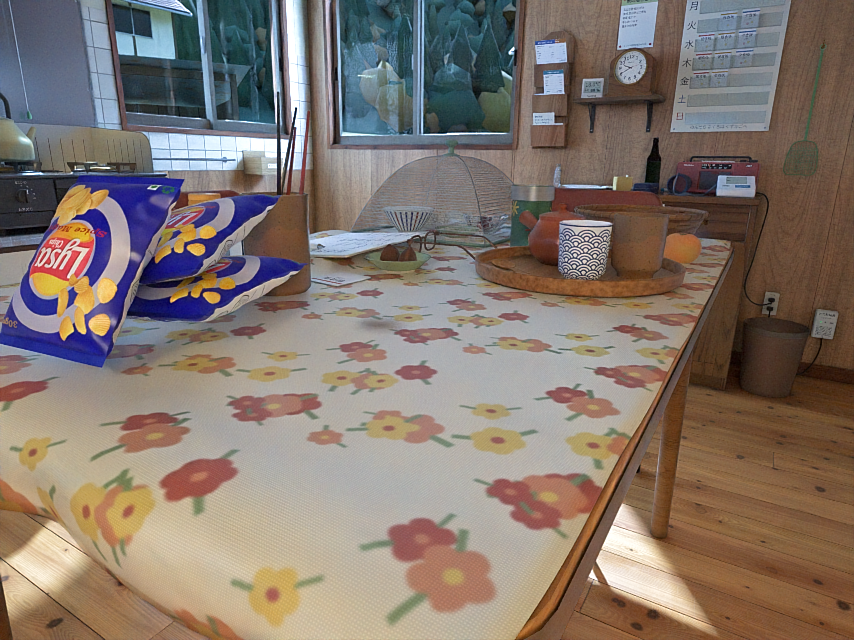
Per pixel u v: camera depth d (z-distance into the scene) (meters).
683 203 2.117
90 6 2.270
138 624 1.061
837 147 2.138
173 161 2.688
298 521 0.244
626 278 0.767
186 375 0.424
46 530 1.323
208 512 0.253
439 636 0.191
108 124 2.402
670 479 1.278
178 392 0.391
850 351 2.266
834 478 1.593
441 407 0.378
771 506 1.458
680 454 1.713
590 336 0.537
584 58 2.535
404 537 0.237
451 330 0.550
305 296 0.677
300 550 0.229
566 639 1.042
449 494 0.276
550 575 0.224
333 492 0.266
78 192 0.458
